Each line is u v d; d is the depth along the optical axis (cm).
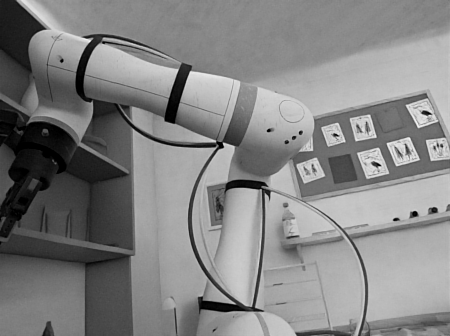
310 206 64.1
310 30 183.1
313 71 212.8
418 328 140.0
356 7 170.8
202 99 57.2
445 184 169.2
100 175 140.0
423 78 192.6
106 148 136.6
